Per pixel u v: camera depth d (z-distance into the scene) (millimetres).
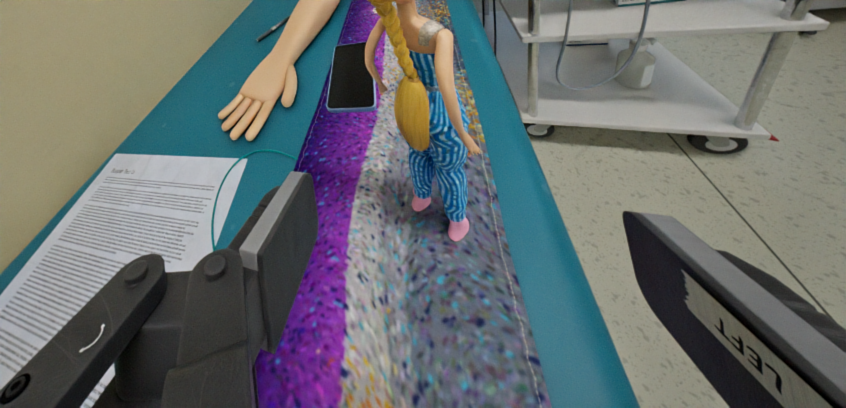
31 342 294
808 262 546
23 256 391
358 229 280
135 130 561
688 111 715
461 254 238
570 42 999
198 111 544
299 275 78
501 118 329
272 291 65
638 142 802
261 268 64
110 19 610
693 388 480
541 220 241
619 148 805
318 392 201
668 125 704
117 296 57
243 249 66
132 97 629
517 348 188
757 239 590
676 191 691
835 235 562
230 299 53
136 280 60
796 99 765
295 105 466
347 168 339
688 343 52
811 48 857
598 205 718
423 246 252
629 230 63
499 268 224
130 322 53
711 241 608
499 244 236
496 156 295
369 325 221
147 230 360
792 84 796
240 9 1030
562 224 241
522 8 816
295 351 223
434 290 226
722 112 689
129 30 645
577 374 174
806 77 799
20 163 452
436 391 185
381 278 243
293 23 610
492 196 266
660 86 788
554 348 184
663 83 792
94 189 457
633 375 508
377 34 200
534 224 240
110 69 596
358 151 354
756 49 907
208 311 52
